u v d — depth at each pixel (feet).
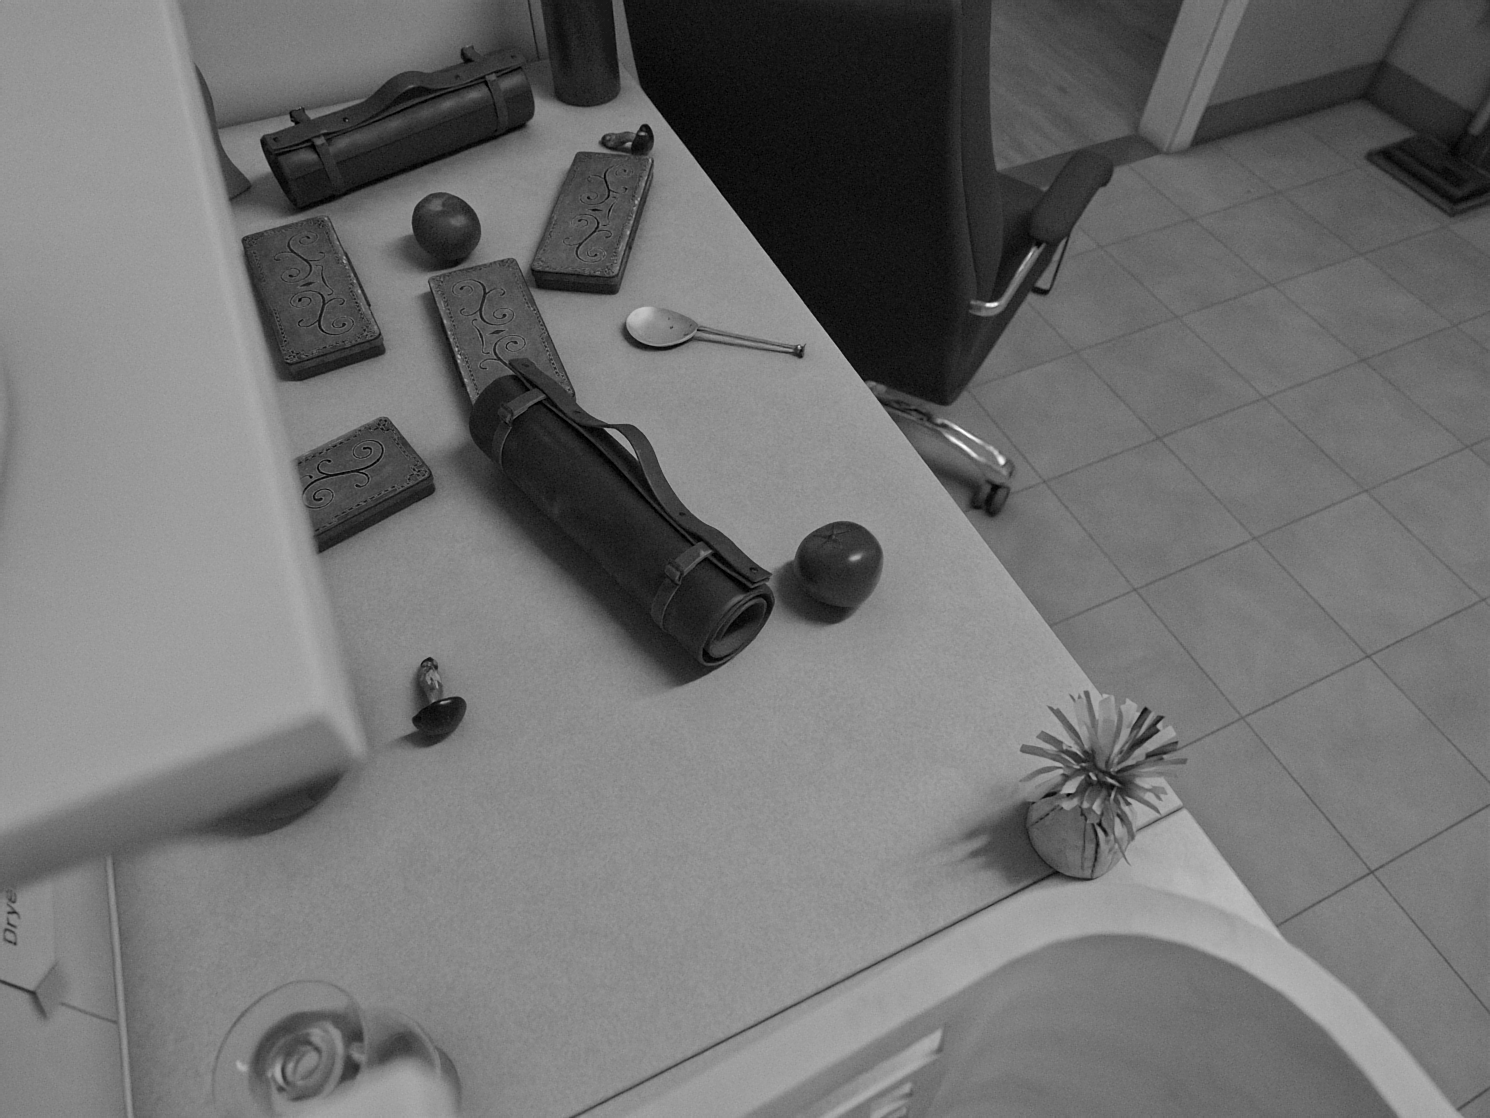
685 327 2.869
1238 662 5.723
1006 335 7.403
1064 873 1.934
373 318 2.793
